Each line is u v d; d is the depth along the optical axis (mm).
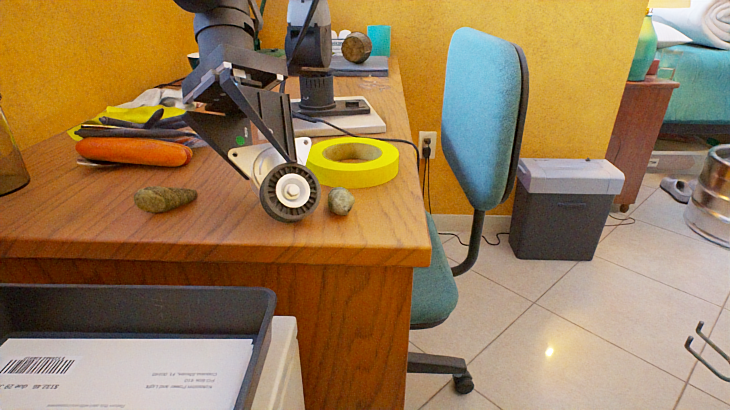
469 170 742
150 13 1070
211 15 415
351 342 488
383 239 416
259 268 443
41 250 424
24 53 696
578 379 1174
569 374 1189
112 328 380
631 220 1968
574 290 1517
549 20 1471
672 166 2464
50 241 418
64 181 537
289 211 428
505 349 1271
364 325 475
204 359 352
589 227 1597
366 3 1467
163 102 814
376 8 1474
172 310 372
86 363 348
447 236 1841
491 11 1464
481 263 1663
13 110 677
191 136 644
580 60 1529
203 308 371
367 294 454
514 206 1707
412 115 1647
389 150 570
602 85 1567
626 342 1296
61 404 314
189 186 524
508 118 607
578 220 1583
